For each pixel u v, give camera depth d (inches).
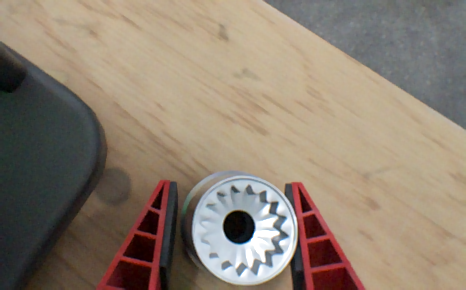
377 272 6.85
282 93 7.35
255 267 5.38
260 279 5.15
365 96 7.34
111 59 7.44
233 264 5.61
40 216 6.15
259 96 7.34
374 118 7.28
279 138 7.21
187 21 7.56
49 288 6.80
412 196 7.06
